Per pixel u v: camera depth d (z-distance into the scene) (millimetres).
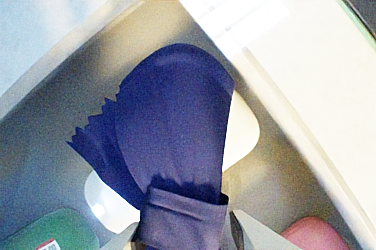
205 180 142
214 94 152
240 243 136
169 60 154
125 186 173
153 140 145
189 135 143
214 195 142
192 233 138
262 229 127
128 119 150
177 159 143
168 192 140
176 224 140
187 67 152
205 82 152
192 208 139
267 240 113
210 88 152
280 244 106
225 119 153
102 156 178
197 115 146
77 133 183
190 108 146
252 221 141
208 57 156
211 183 143
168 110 146
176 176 141
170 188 143
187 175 142
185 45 158
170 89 149
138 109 150
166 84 151
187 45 158
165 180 143
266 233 121
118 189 174
